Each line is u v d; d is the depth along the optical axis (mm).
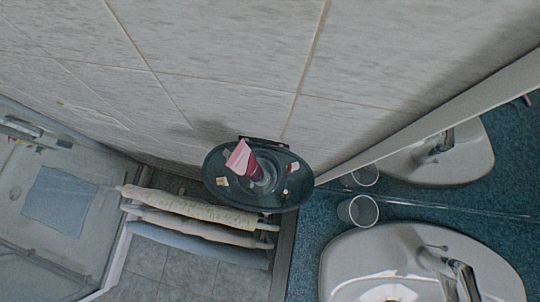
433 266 420
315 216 552
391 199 546
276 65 168
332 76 164
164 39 165
